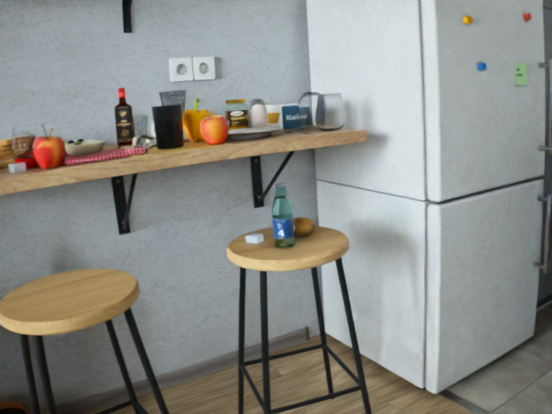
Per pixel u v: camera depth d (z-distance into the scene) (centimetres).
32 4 133.3
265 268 120.2
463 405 159.8
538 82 169.1
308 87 196.7
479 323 168.5
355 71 167.0
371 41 157.8
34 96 138.8
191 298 180.8
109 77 151.9
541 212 181.7
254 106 155.8
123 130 144.9
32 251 145.1
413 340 165.8
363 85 165.0
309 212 206.0
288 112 163.0
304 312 212.2
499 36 152.7
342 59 171.6
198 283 181.7
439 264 151.0
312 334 216.5
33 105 139.1
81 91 147.3
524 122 166.8
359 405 164.9
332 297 203.0
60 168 103.1
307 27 192.1
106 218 158.4
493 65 152.7
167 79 163.5
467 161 151.2
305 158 201.0
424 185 150.8
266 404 125.2
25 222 142.7
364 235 178.6
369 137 167.2
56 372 153.8
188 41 165.5
